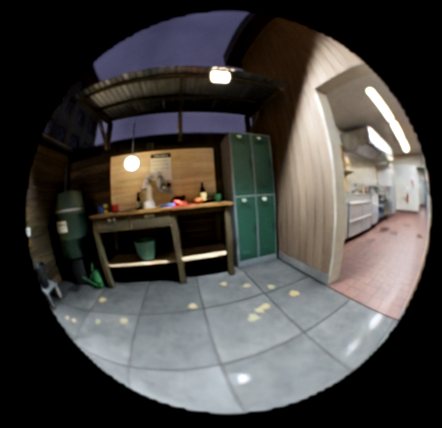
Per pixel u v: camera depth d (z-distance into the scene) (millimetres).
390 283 820
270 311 1070
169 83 1241
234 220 1937
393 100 762
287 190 1843
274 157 2011
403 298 468
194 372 520
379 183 3782
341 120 2566
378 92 967
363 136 2304
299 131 1450
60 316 443
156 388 314
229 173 1937
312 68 934
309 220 1520
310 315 915
